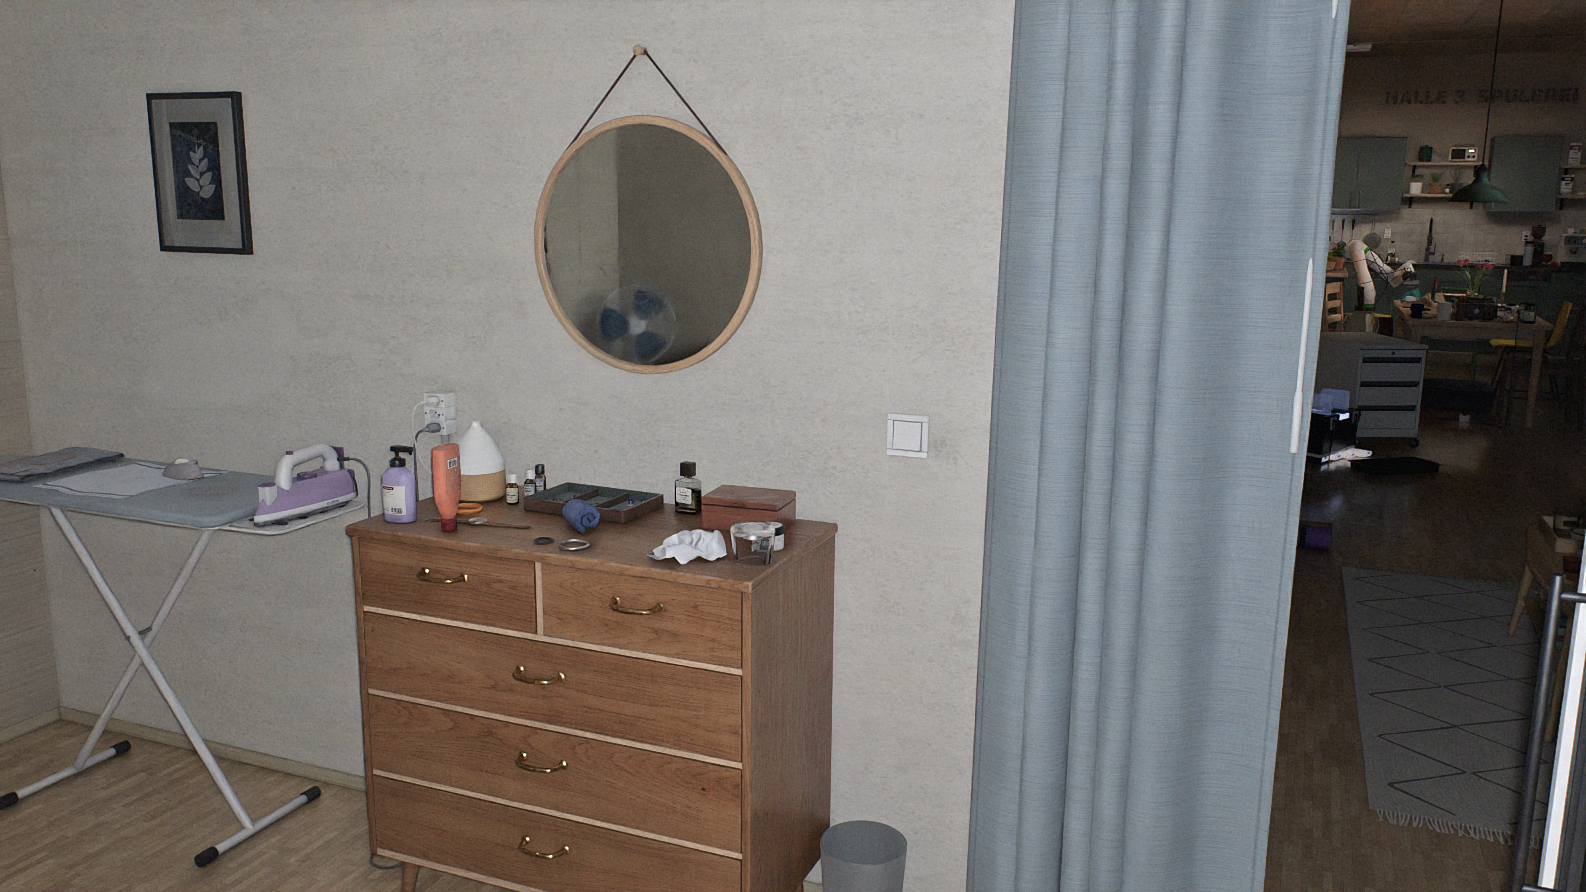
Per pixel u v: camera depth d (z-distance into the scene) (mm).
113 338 3398
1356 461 7402
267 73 3037
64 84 3303
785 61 2524
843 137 2505
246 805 3242
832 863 2569
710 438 2742
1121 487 2260
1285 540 2244
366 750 2684
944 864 2703
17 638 3611
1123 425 2244
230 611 3409
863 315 2555
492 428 2964
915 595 2619
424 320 2985
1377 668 4247
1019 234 2298
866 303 2548
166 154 3183
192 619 3471
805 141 2537
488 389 2948
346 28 2924
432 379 3007
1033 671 2384
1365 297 10463
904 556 2613
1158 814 2356
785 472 2686
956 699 2624
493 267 2883
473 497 2761
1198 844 2406
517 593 2454
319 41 2961
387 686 2628
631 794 2432
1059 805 2452
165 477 3105
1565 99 12614
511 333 2896
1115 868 2391
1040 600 2356
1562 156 12709
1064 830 2429
